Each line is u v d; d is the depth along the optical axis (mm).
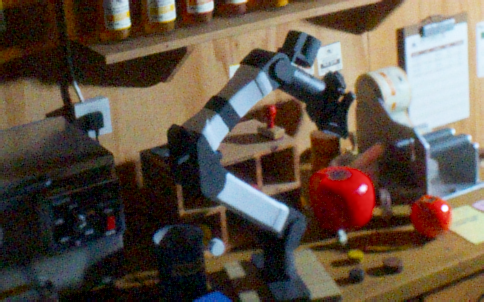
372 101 2326
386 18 2470
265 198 1834
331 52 2515
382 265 1952
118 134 2277
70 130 2047
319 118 1880
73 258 1889
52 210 1814
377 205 2220
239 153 2067
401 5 2414
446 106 2699
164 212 2077
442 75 2675
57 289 1884
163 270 1892
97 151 1910
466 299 1978
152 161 2085
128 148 2295
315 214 2178
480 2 2719
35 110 2175
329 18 2496
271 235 1924
